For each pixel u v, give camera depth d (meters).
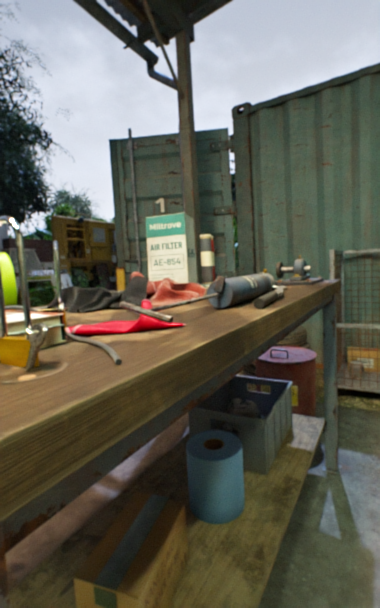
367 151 2.507
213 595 0.710
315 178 2.750
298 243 2.845
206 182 3.179
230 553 0.810
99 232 10.742
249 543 0.835
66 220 9.676
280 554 1.043
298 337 2.447
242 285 0.666
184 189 2.354
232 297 0.617
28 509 0.209
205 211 3.240
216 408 1.435
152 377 0.276
